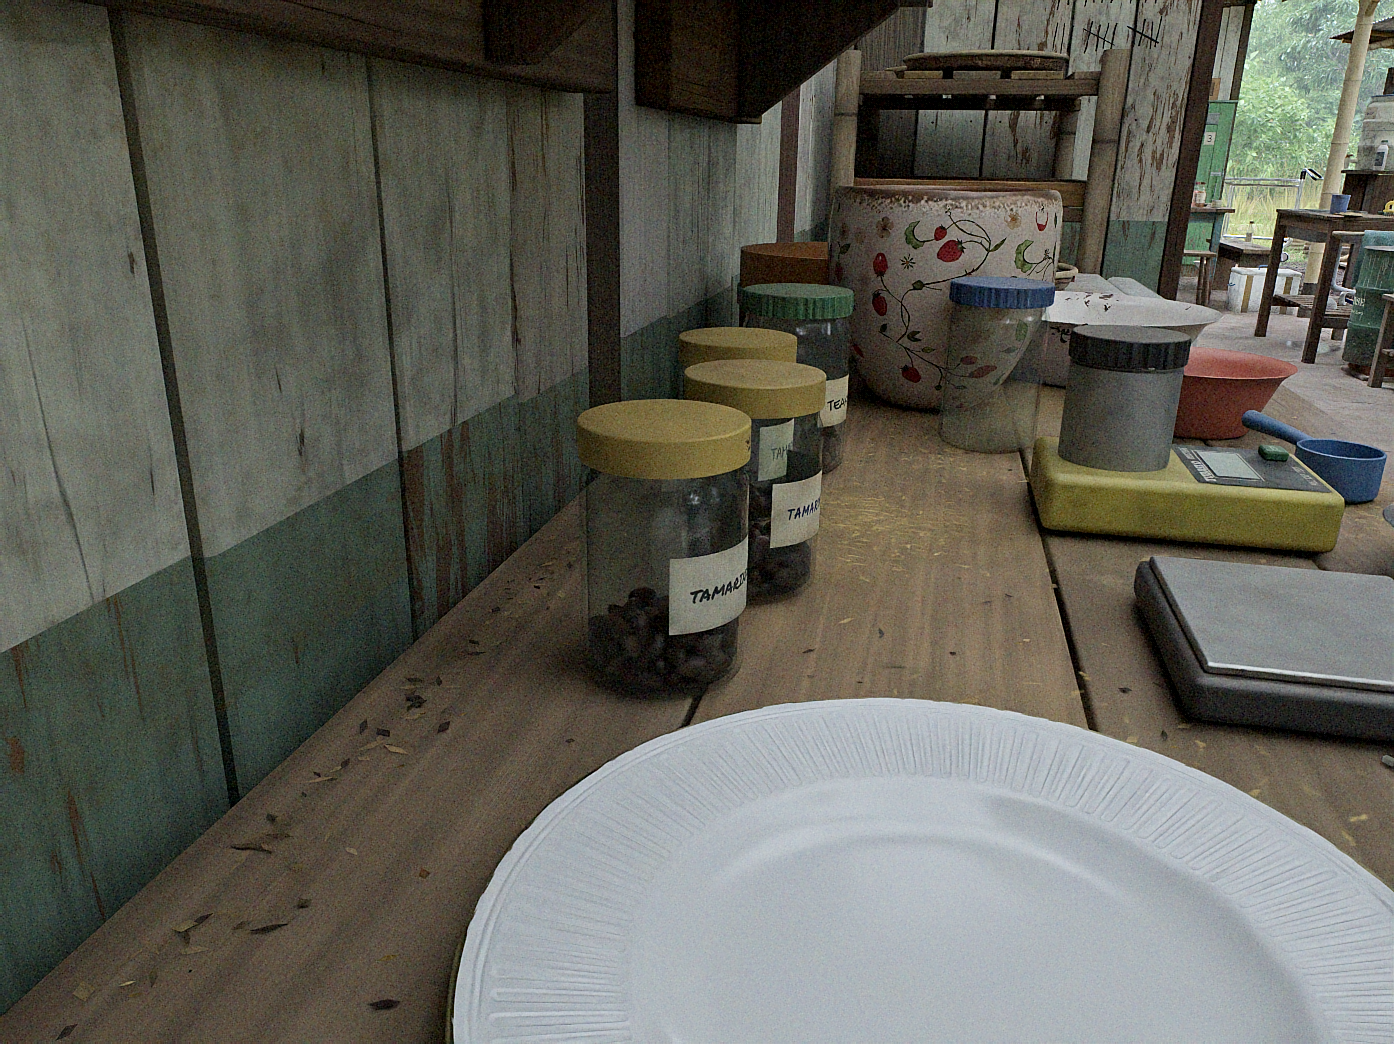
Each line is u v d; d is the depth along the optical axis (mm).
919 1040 266
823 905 314
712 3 999
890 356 926
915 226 864
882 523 672
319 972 297
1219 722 435
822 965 291
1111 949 299
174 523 383
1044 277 901
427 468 576
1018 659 491
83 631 345
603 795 340
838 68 2063
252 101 406
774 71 1140
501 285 654
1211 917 303
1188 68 2624
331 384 476
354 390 496
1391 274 5200
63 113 320
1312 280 7507
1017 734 382
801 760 368
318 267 458
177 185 370
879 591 566
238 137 399
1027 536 653
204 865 340
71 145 324
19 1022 278
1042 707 448
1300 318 7574
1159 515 629
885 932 304
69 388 331
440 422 587
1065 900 318
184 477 395
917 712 395
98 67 331
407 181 528
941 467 798
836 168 2116
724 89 1085
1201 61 2611
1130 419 633
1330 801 385
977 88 2054
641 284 965
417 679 461
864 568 598
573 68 649
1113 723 437
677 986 280
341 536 496
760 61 1140
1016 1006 278
